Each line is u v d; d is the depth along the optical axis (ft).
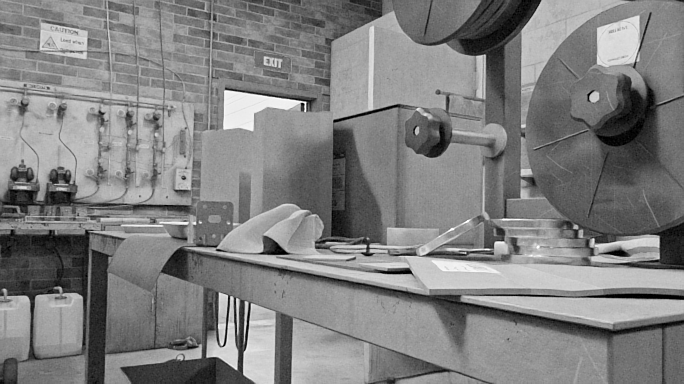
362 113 3.907
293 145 3.889
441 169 3.790
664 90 1.752
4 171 12.313
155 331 12.595
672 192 1.721
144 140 13.909
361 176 3.881
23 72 12.678
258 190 3.843
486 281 1.366
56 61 13.040
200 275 2.761
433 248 2.170
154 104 13.927
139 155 13.844
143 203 13.870
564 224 2.036
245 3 15.589
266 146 3.785
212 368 6.041
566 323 1.023
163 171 14.137
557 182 2.070
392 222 3.587
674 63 1.729
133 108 13.791
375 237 3.728
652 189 1.773
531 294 1.267
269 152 3.792
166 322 12.725
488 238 2.830
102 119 13.104
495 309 1.167
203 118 14.881
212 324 14.853
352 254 2.454
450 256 2.439
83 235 13.269
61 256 13.010
